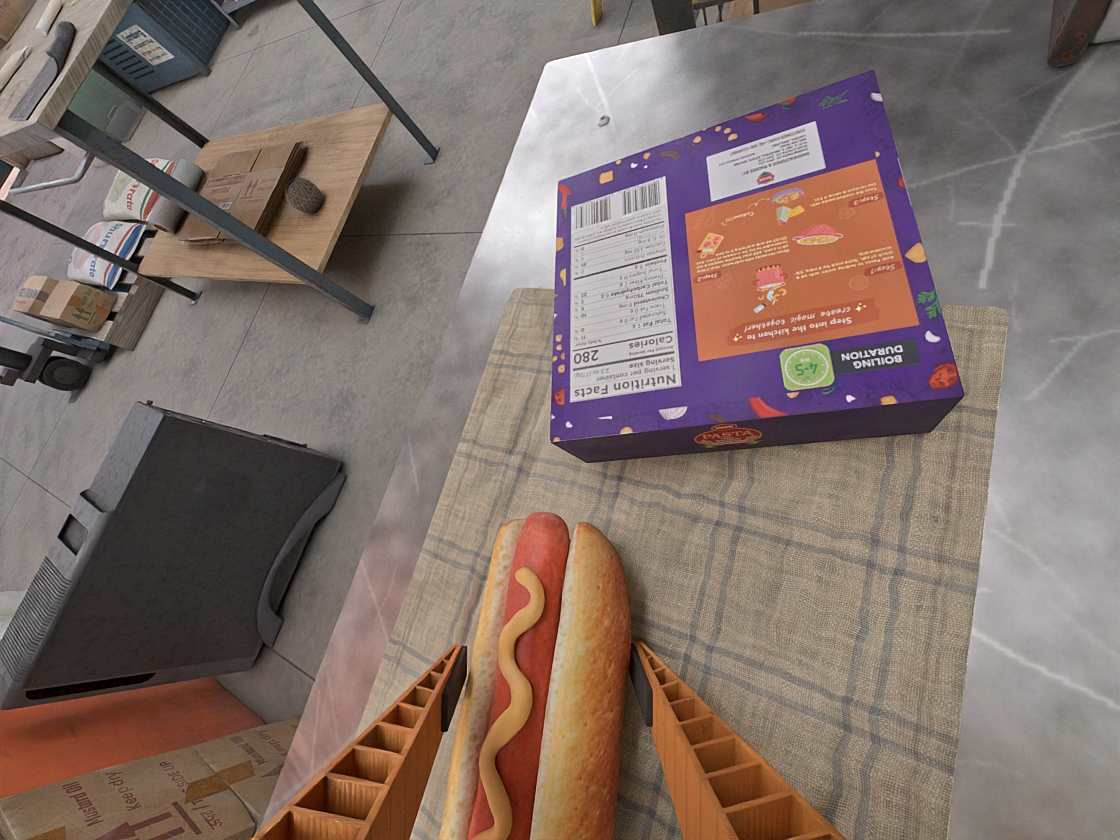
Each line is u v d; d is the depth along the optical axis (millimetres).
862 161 161
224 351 1894
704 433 164
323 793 96
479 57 1780
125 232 2284
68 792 763
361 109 1583
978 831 129
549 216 270
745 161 181
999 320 163
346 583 1262
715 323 165
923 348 136
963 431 157
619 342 179
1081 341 153
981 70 193
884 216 152
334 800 96
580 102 289
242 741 1009
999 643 139
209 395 1838
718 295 168
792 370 149
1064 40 172
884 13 220
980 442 154
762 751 153
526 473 223
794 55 234
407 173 1742
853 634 153
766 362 154
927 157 191
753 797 101
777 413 147
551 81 307
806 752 148
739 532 177
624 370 174
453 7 1981
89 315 2151
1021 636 137
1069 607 135
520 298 259
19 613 959
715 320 166
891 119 203
